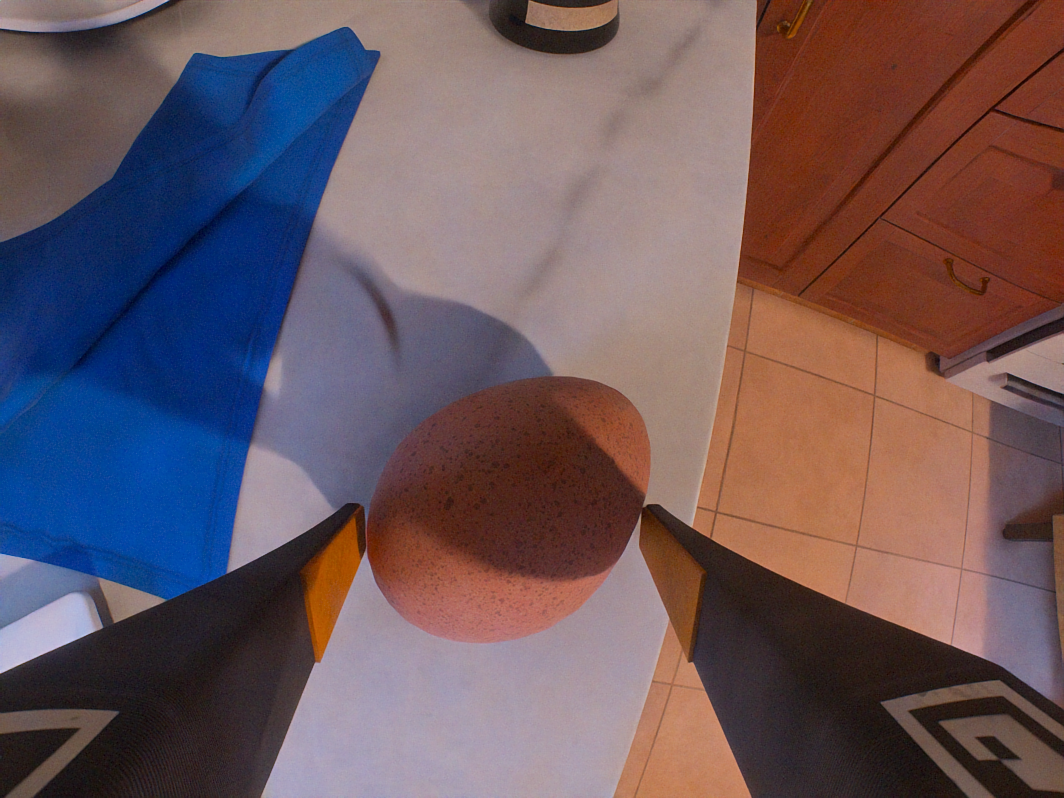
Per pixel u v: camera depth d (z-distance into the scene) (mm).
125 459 160
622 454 124
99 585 148
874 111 598
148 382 168
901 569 1046
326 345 177
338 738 143
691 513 168
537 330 182
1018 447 1146
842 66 555
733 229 198
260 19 223
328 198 192
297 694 80
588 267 190
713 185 203
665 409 177
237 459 163
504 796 141
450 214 193
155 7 206
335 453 167
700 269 192
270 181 192
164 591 149
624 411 132
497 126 205
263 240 185
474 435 116
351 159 198
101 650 51
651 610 159
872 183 720
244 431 166
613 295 187
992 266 760
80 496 155
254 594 75
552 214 195
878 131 627
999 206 645
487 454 112
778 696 61
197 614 65
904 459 1118
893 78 539
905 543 1063
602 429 123
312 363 175
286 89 184
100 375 168
